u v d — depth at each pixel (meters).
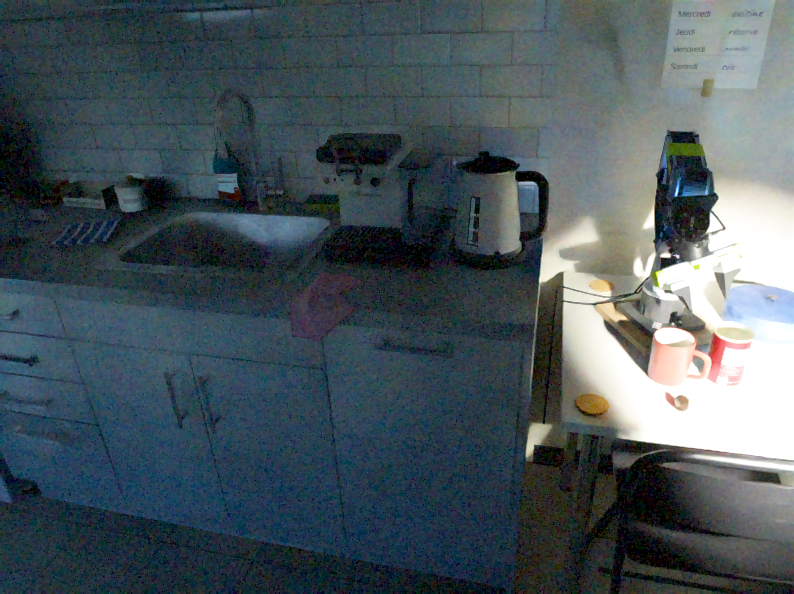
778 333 1.303
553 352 1.846
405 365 1.298
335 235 1.450
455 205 1.698
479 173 1.282
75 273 1.435
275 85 1.666
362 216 1.493
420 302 1.230
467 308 1.199
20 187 1.964
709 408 1.140
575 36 1.429
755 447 1.051
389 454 1.432
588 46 1.432
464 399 1.301
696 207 1.103
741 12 1.321
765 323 1.304
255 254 1.795
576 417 1.136
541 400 1.940
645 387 1.207
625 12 1.380
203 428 1.555
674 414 1.130
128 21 1.684
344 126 1.673
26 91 1.876
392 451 1.425
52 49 1.784
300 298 1.266
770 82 1.371
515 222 1.339
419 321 1.189
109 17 1.693
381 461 1.450
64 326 1.509
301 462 1.522
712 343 1.184
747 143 1.443
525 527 1.822
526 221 1.602
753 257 1.564
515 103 1.530
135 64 1.741
